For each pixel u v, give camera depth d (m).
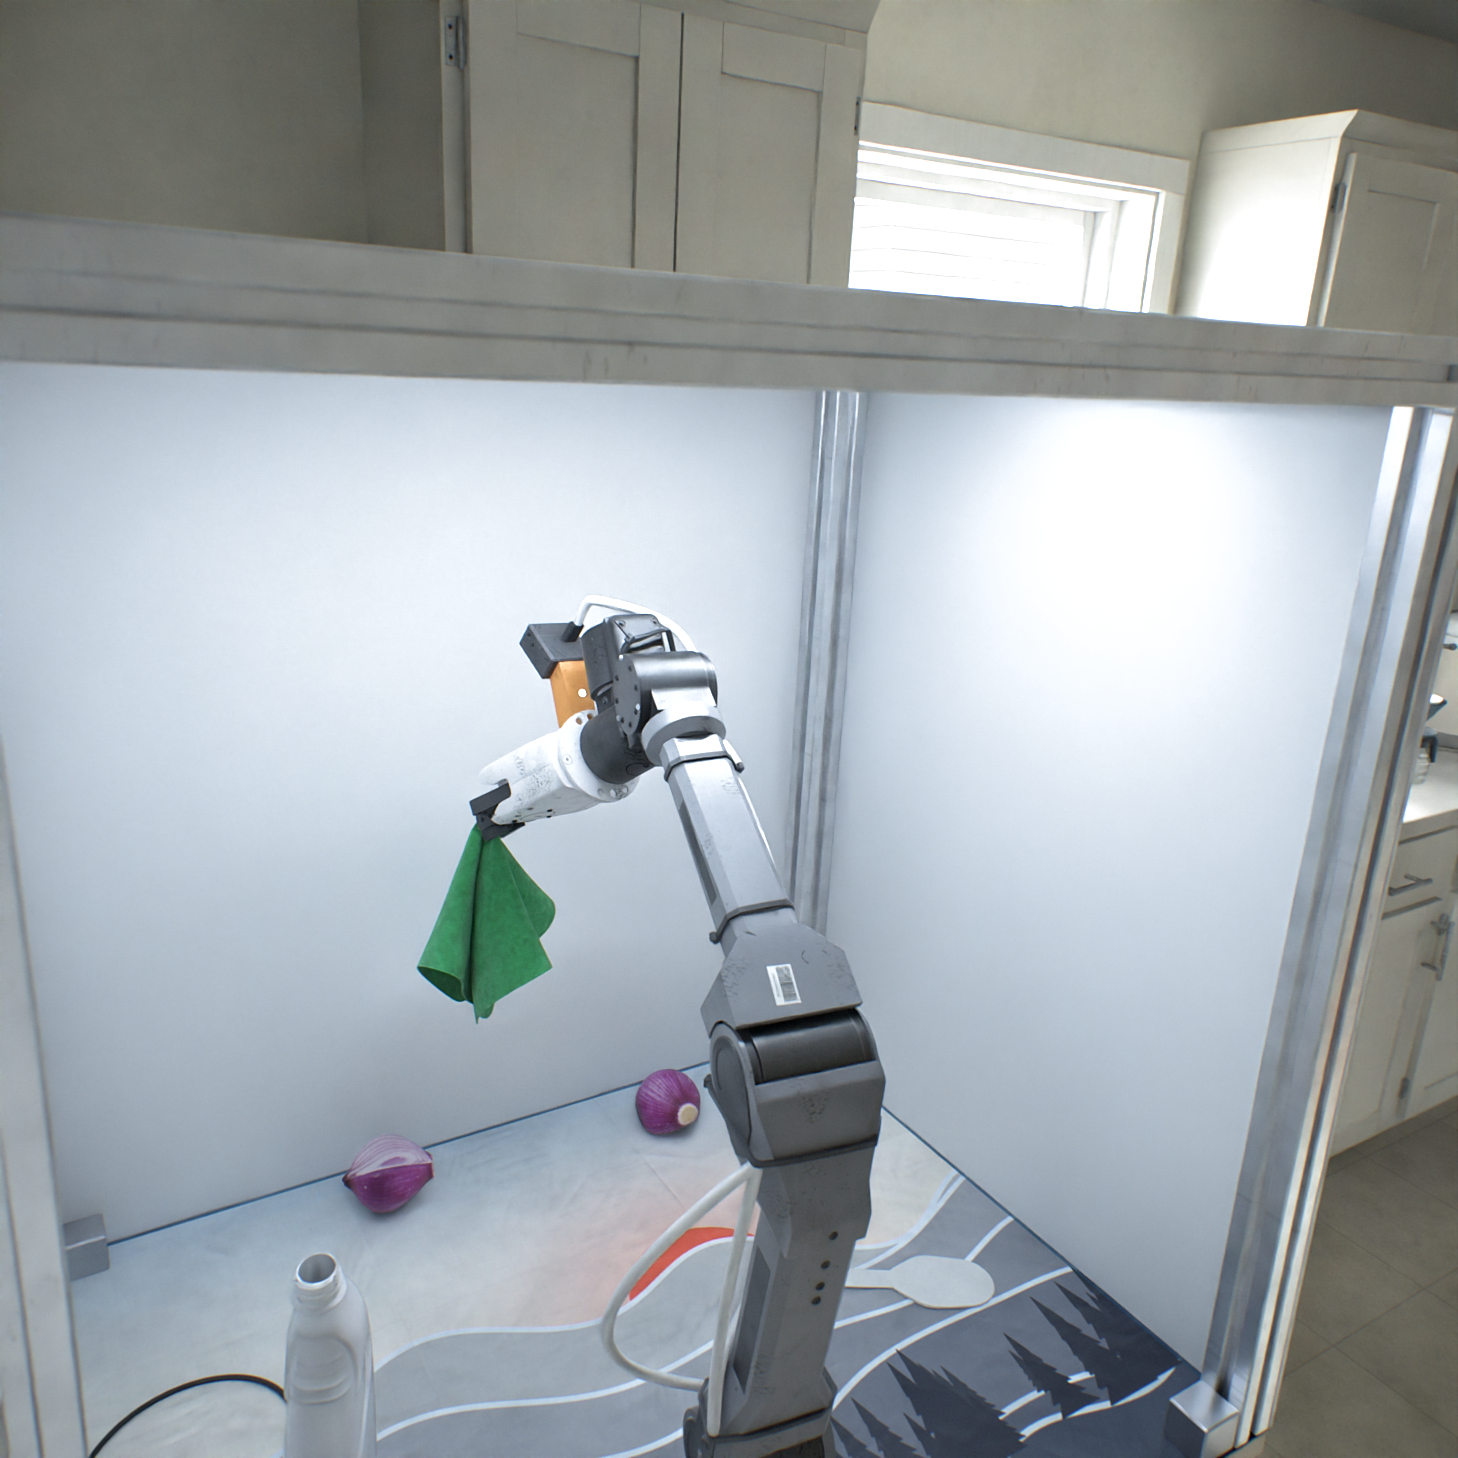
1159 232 2.465
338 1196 1.204
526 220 1.484
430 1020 1.245
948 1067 1.285
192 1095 1.135
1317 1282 2.475
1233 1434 0.972
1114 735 1.046
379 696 1.123
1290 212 2.332
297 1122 1.198
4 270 0.355
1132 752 1.032
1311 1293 2.444
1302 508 0.878
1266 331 0.635
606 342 0.448
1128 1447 0.973
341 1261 1.121
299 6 1.577
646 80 1.508
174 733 1.038
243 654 1.050
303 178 1.632
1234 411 0.915
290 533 1.043
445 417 1.085
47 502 0.944
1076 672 1.074
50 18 1.448
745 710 1.347
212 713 1.050
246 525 1.023
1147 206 2.468
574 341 0.441
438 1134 1.288
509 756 0.950
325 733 1.106
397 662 1.124
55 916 1.029
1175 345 0.603
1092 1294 1.128
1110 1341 1.076
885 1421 0.983
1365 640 0.809
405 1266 1.118
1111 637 1.036
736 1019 0.678
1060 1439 0.976
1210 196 2.469
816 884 1.428
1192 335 0.607
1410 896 2.531
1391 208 2.352
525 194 1.475
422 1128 1.275
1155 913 1.031
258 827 1.098
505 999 1.286
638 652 0.886
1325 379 0.671
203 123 1.555
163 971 1.089
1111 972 1.079
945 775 1.236
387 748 1.141
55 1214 0.429
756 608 1.317
